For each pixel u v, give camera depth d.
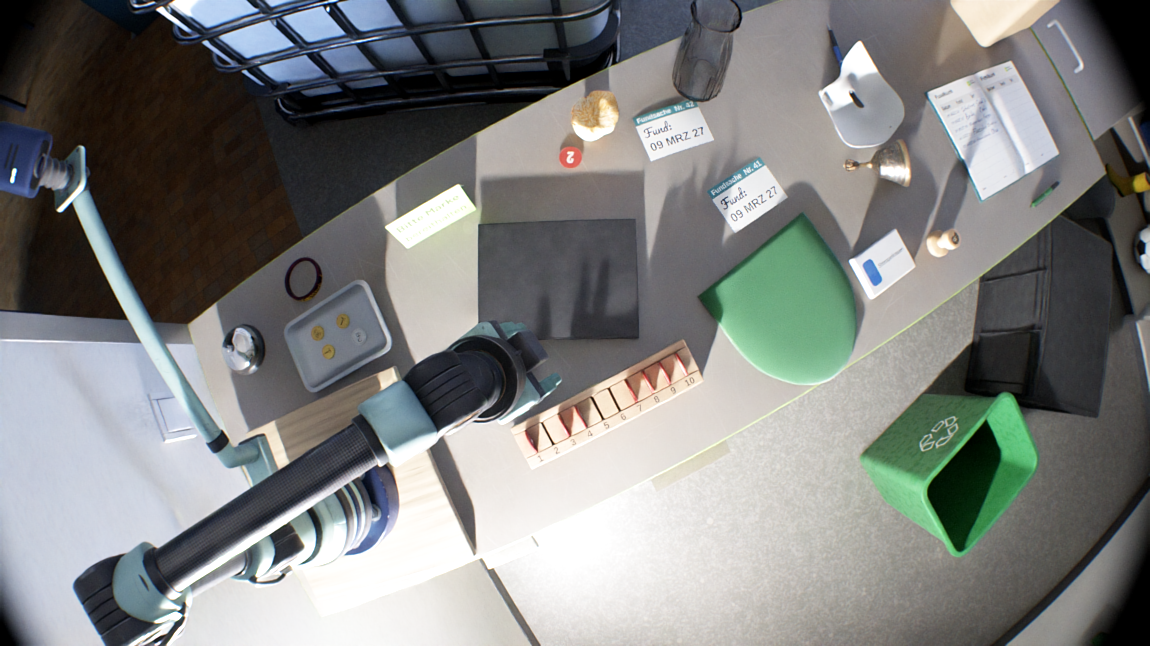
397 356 0.840
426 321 0.837
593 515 1.720
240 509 0.300
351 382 0.845
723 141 0.807
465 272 0.834
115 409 0.618
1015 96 0.748
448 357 0.375
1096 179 0.732
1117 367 1.529
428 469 0.813
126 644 0.241
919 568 1.611
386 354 0.841
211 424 0.590
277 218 1.841
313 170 1.833
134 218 1.915
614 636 1.701
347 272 0.851
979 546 1.587
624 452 0.808
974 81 0.756
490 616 1.512
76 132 1.992
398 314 0.841
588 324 0.807
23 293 2.004
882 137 0.756
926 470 1.213
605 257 0.807
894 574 1.621
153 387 0.724
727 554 1.680
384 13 1.198
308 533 0.607
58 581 0.383
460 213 0.827
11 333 0.450
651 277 0.811
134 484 0.595
